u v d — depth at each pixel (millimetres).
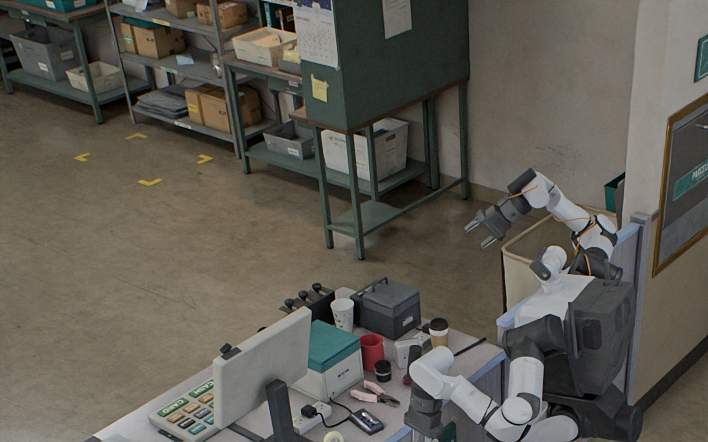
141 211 6406
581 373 2923
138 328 5296
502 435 2615
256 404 2877
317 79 5272
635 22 5194
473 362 3367
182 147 7221
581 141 5761
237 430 3078
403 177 6352
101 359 5070
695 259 4481
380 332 3495
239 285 5635
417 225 6178
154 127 7536
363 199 6484
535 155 6008
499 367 3474
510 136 6049
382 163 6260
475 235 6059
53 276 5757
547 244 4935
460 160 6383
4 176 6877
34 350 5147
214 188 6659
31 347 5170
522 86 5815
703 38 3733
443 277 5663
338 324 3485
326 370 3127
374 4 5156
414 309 3496
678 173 4002
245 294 5555
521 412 2579
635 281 4066
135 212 6396
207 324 5315
